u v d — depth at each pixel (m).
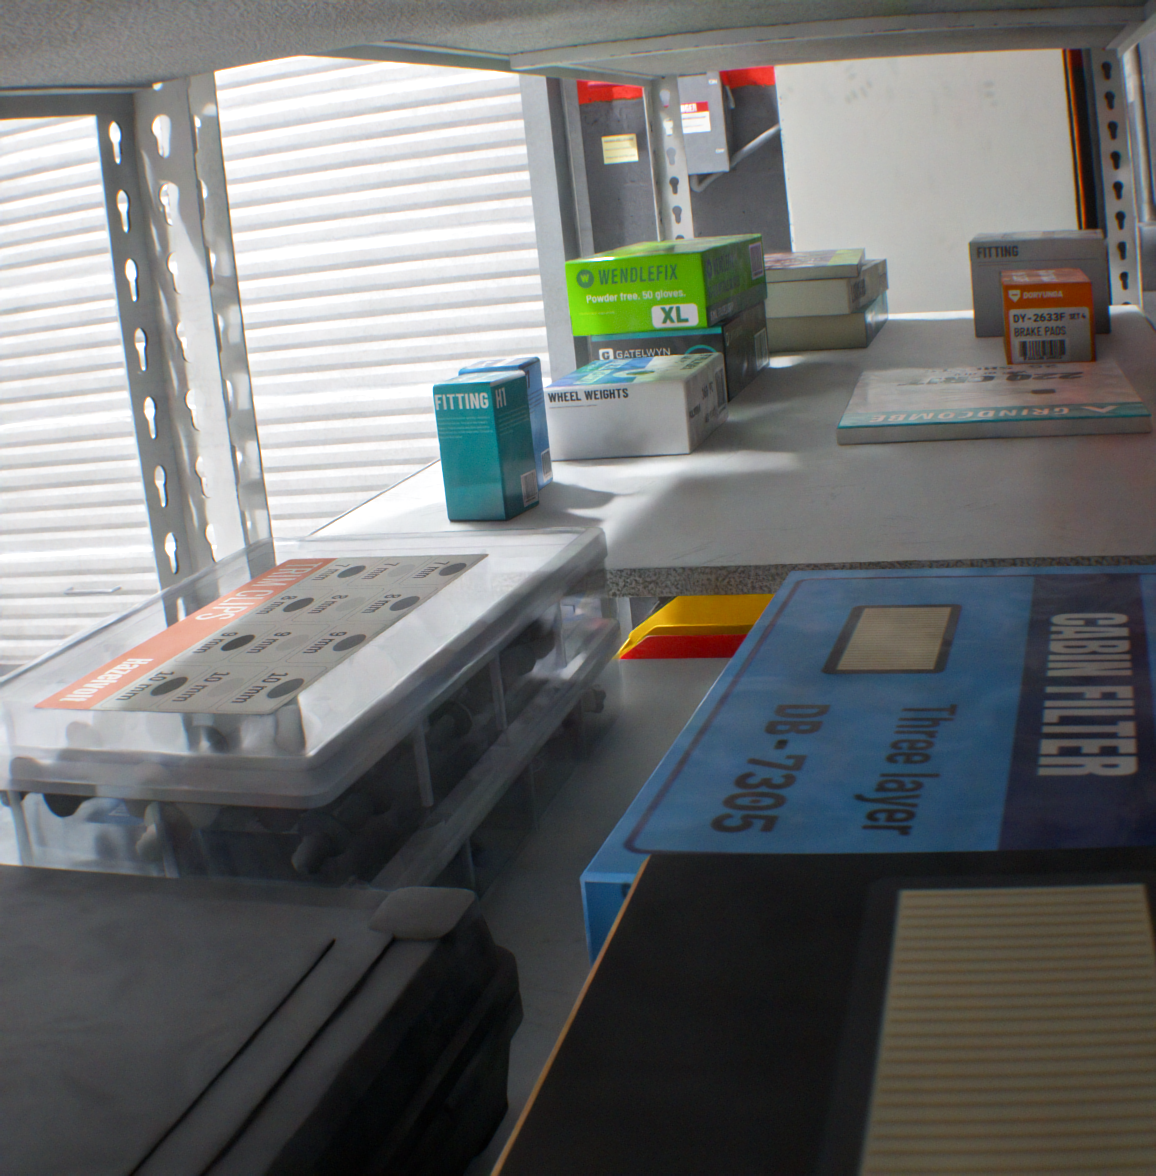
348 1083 0.325
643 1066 0.218
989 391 1.203
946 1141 0.190
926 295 3.142
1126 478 0.927
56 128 4.305
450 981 0.377
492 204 4.007
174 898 0.417
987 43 1.661
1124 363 1.384
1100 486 0.913
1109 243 1.840
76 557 4.640
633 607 4.289
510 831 0.614
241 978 0.368
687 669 0.786
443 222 4.053
